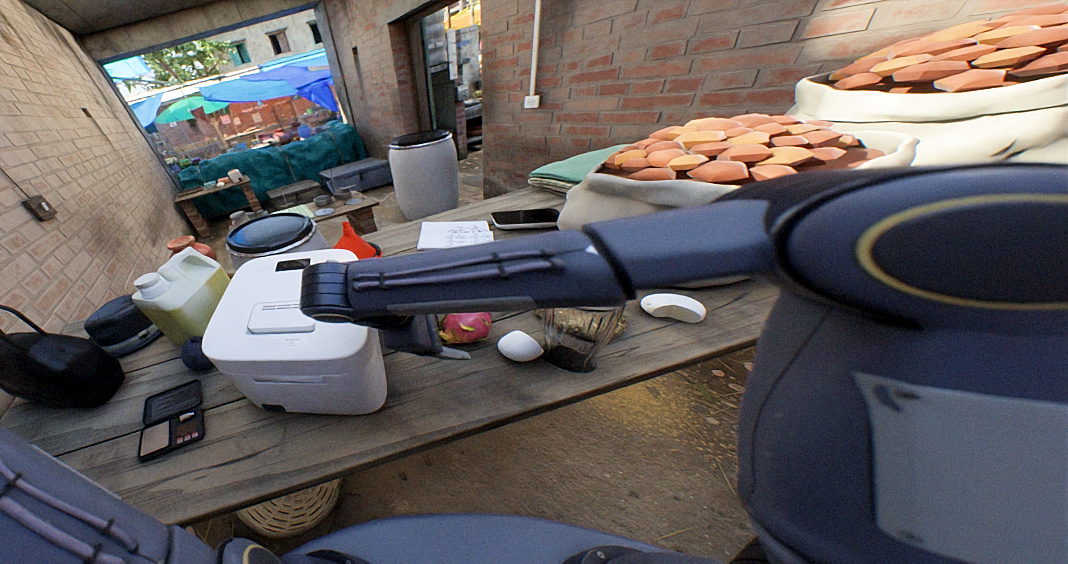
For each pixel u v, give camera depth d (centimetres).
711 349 46.3
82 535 22.2
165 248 252.2
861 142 48.3
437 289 24.3
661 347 48.3
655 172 51.8
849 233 13.6
